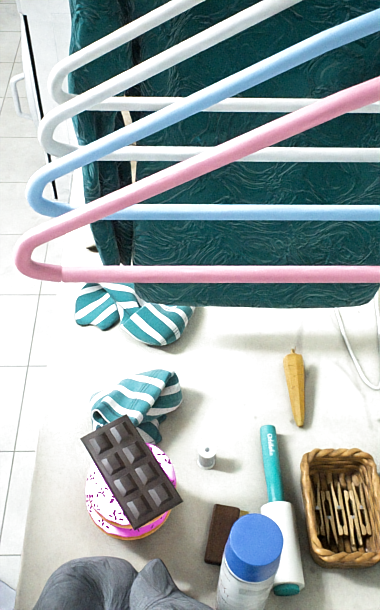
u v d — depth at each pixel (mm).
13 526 1806
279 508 857
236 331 1095
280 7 315
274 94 738
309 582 843
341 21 674
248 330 1097
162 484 761
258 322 1108
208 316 1114
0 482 1885
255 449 959
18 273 2394
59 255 2456
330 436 976
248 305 1003
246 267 323
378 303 1142
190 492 915
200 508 901
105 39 380
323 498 895
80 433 968
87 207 288
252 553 643
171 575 844
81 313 1099
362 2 654
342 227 883
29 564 848
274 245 919
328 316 1121
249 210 350
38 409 2039
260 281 324
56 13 1896
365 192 831
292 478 932
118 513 748
